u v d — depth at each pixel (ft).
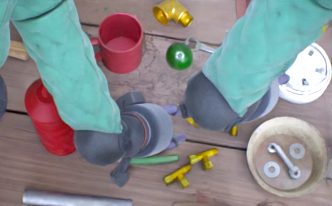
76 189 3.710
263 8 1.979
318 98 3.988
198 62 4.040
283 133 3.876
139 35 3.885
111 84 3.959
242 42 2.099
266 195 3.748
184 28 4.123
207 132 3.873
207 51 4.049
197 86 2.413
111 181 3.737
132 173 3.760
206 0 4.205
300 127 3.811
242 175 3.786
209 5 4.193
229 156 3.825
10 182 3.706
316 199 3.752
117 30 3.972
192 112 2.441
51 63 2.466
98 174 3.749
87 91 2.592
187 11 4.075
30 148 3.787
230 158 3.821
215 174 3.781
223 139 3.862
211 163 3.758
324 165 3.716
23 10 2.266
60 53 2.445
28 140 3.804
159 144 3.186
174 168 3.783
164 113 3.268
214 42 4.097
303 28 1.917
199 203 3.573
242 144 3.856
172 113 3.501
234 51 2.145
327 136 3.899
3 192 3.683
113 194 3.710
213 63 2.272
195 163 3.800
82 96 2.596
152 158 3.752
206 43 4.104
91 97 2.611
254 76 2.157
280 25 1.933
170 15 4.040
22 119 3.850
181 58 3.832
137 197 3.710
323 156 3.740
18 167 3.741
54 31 2.375
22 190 3.693
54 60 2.454
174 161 3.775
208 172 3.783
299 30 1.937
